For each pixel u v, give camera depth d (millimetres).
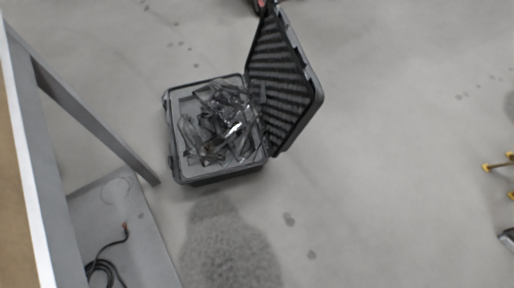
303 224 1055
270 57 1004
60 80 586
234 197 1118
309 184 1130
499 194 1075
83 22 1694
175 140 1116
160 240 855
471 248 986
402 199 1083
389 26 1560
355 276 960
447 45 1472
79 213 906
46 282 224
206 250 1023
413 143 1199
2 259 183
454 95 1313
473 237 1004
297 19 1618
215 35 1581
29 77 444
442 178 1117
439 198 1079
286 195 1112
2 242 190
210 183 1124
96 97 1399
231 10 1684
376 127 1245
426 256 980
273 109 1024
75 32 1652
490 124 1228
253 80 1186
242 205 1100
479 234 1008
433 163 1150
